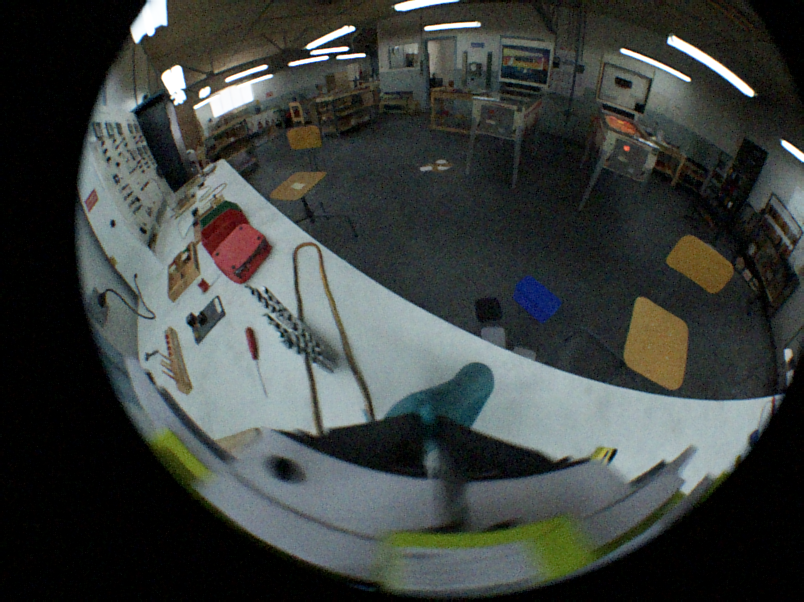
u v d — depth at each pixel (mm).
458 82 4718
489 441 55
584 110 3696
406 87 5446
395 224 1927
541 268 1551
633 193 2516
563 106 3894
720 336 746
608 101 2102
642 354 522
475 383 153
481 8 3268
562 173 2807
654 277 1392
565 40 2987
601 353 1002
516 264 1587
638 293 1296
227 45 1882
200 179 921
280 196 1243
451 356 296
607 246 1711
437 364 286
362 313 347
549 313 1130
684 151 2749
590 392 229
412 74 5108
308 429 179
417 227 1899
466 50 4104
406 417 70
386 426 56
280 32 2831
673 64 1943
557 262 1591
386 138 3826
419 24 4070
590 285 1405
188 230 461
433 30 4061
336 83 7633
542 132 4412
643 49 2187
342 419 205
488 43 3782
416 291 1407
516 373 271
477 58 4126
